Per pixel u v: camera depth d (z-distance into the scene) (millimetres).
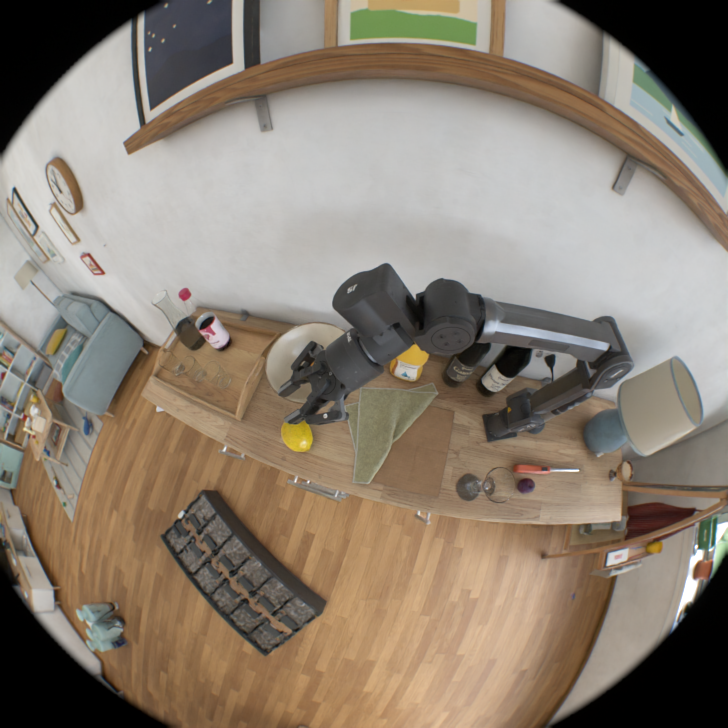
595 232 242
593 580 658
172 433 1388
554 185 222
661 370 258
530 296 419
